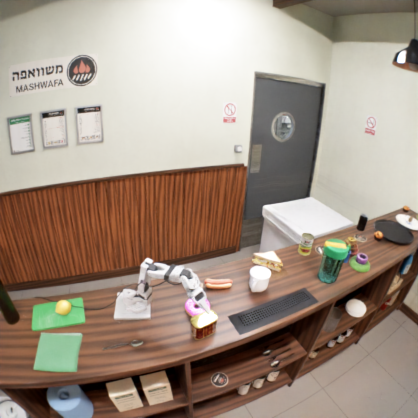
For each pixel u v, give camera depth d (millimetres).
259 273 1127
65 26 1526
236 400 1405
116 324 915
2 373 565
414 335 1848
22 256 2076
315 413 1342
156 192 2466
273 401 1473
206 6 1923
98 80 1848
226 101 2400
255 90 2505
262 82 2498
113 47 1782
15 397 611
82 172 2094
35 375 614
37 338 761
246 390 1402
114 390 914
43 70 1599
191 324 882
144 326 926
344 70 2556
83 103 1870
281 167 3039
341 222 2186
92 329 869
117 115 2039
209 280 1155
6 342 692
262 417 1355
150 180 2392
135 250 2614
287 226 2128
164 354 817
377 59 2108
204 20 1978
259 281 1102
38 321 828
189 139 2406
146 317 956
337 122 2841
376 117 2311
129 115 2084
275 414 1371
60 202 2086
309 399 1459
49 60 1588
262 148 2821
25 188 1889
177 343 868
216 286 1140
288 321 997
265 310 1034
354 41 2302
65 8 1454
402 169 2128
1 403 888
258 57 2334
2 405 880
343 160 2859
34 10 1336
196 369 1278
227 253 3157
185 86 2182
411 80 1818
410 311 2059
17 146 1731
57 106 1779
